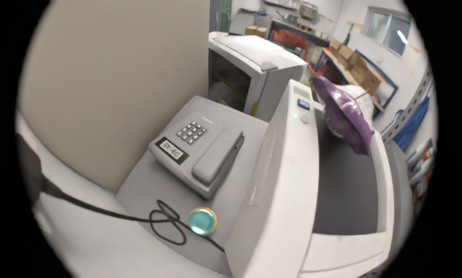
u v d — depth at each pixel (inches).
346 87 5.77
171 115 17.53
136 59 8.79
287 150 5.71
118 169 10.23
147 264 3.44
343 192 5.22
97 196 5.82
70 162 4.41
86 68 4.62
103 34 4.75
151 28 8.59
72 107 4.30
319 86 6.41
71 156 4.54
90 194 5.02
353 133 4.66
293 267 2.40
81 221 2.12
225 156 9.98
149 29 8.45
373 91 28.89
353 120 4.63
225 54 22.21
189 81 18.70
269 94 22.92
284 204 4.12
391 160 5.51
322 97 6.46
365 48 40.42
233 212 10.12
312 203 4.07
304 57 52.83
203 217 7.61
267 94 22.44
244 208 8.47
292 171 5.03
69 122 4.22
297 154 5.59
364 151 3.91
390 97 22.17
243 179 12.24
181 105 19.14
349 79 33.36
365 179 5.56
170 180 11.36
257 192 7.17
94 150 6.98
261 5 109.80
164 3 8.11
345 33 65.18
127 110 9.93
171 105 16.71
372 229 2.73
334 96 5.72
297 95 8.78
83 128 5.62
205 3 13.14
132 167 12.44
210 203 10.49
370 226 2.99
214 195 11.01
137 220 4.91
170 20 10.04
